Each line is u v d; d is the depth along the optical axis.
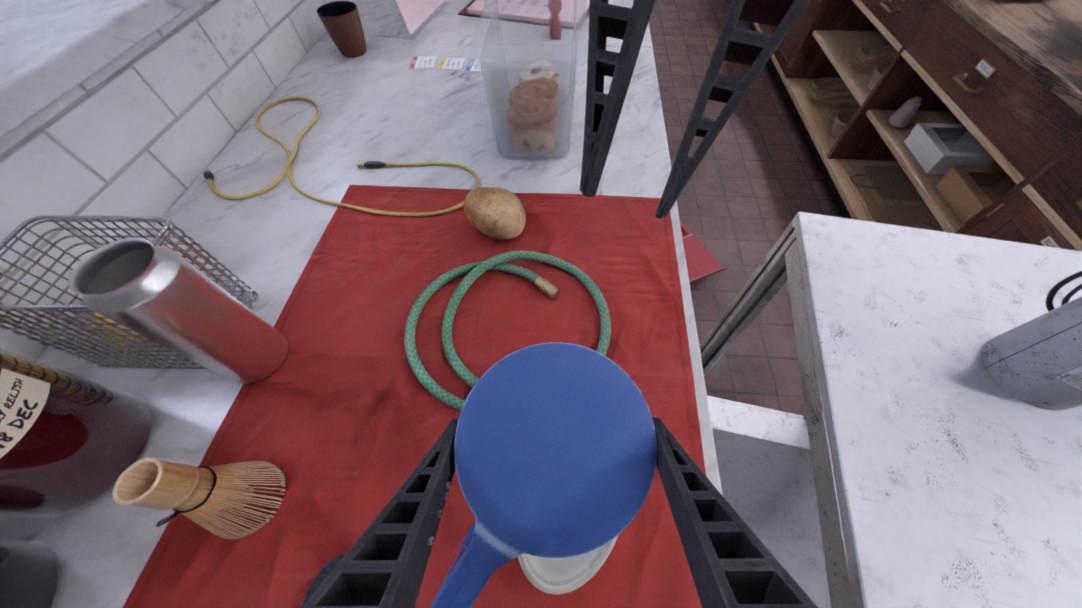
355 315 0.454
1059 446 0.385
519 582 0.311
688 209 1.852
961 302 0.481
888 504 0.359
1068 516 0.352
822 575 0.854
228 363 0.363
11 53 0.426
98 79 0.473
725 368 1.398
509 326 0.443
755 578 0.106
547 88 0.597
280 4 0.749
